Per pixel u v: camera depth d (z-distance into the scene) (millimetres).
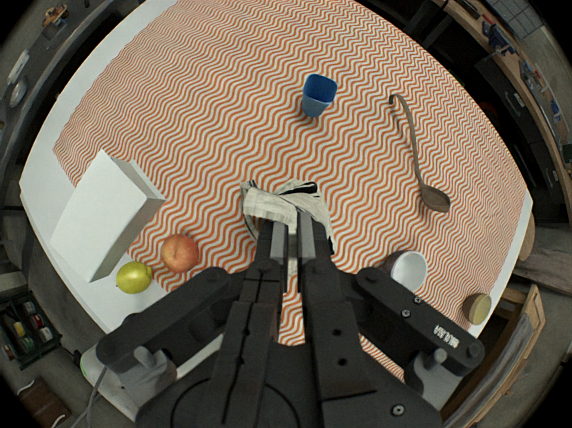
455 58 1134
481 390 443
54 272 1203
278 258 91
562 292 442
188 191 499
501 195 543
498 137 549
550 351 316
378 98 525
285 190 504
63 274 476
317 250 99
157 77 500
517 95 532
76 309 1208
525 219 553
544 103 459
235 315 61
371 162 519
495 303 536
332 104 518
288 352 56
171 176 498
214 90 507
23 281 1114
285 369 51
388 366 511
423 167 526
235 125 507
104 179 364
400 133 525
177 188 498
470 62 1043
